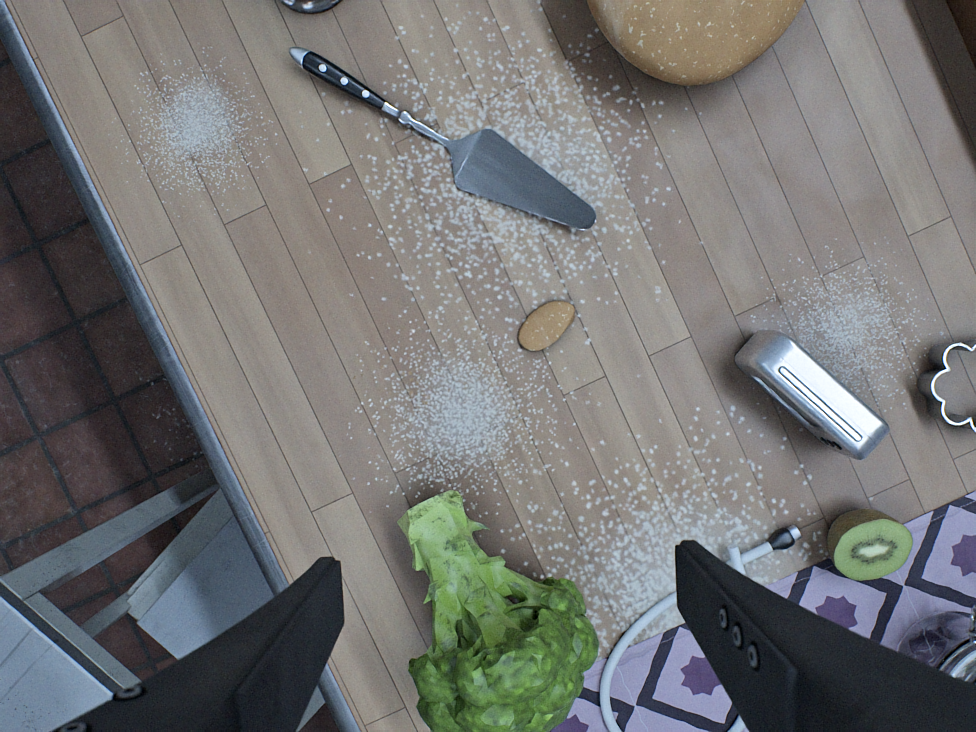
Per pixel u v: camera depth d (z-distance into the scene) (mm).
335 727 1609
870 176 628
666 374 638
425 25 623
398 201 631
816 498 643
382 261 634
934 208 629
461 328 636
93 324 1564
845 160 627
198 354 639
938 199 629
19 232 1554
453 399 639
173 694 100
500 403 640
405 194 630
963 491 642
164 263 635
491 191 623
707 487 643
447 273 634
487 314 636
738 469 642
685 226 631
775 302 634
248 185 631
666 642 649
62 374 1570
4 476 1582
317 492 645
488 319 636
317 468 644
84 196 659
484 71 625
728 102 625
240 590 1266
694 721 653
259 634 121
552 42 623
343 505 645
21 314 1563
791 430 640
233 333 637
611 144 627
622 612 649
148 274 635
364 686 654
